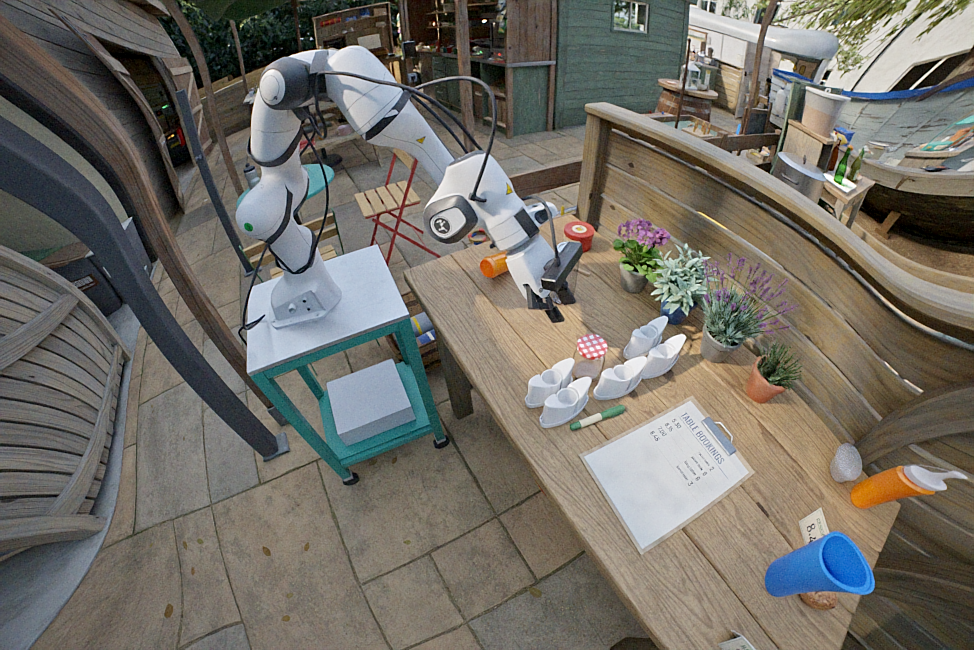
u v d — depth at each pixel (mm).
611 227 1369
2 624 998
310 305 955
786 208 696
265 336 932
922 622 682
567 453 726
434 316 1004
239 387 1813
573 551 1272
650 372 830
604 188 1312
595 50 3849
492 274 1049
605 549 593
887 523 517
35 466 1090
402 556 1269
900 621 715
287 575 1179
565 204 3037
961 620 538
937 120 2809
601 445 731
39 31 2079
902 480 458
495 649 1030
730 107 5953
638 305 1016
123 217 2325
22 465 1069
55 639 951
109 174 2050
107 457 1358
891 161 2407
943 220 2410
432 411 1341
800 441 696
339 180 3578
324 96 545
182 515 1281
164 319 900
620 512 634
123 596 1001
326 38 5249
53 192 537
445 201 621
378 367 1494
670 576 547
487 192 599
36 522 1023
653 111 4968
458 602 1153
